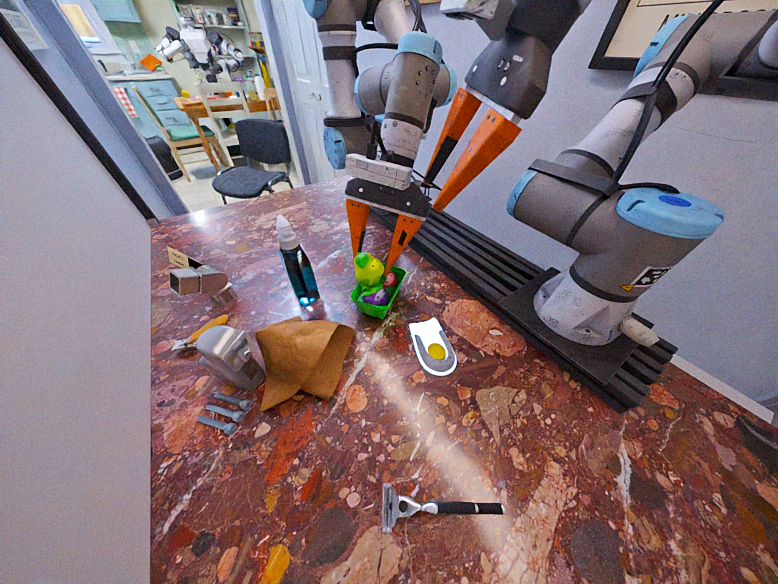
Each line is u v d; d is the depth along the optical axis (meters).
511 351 0.419
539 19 0.200
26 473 0.188
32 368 0.226
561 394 0.368
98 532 0.216
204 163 3.478
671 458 0.313
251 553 0.252
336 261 0.586
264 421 0.338
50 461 0.206
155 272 0.552
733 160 0.440
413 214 0.390
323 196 0.832
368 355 0.411
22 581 0.162
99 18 3.110
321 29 0.436
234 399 0.350
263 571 0.243
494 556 0.252
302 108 1.777
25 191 0.316
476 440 0.325
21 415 0.202
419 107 0.333
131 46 3.366
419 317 0.469
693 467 0.307
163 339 0.429
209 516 0.271
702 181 0.477
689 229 0.252
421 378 0.384
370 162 0.318
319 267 0.570
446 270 0.543
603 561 0.250
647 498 0.285
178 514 0.272
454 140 0.320
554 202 0.345
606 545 0.258
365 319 0.464
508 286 0.488
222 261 0.582
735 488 0.293
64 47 1.165
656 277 0.299
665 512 0.277
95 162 0.546
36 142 0.384
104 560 0.210
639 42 0.461
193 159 3.589
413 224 0.396
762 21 0.272
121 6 2.992
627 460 0.311
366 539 0.259
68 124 0.510
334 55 0.455
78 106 1.052
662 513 0.276
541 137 0.660
